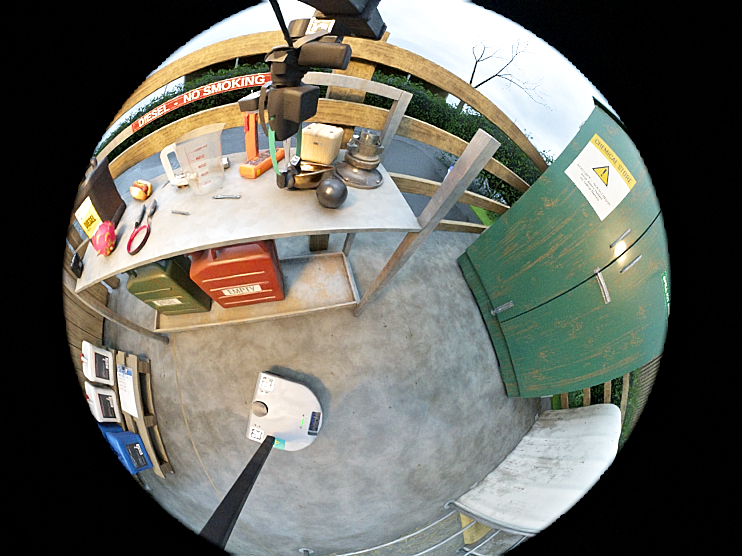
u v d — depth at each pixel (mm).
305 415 626
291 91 126
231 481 388
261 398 602
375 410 849
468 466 744
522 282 955
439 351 1115
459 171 280
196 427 485
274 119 164
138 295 364
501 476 602
